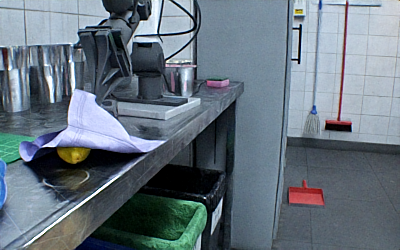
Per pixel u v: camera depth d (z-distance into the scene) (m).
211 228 1.278
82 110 0.489
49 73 0.908
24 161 0.468
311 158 3.007
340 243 1.673
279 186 1.528
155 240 0.922
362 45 2.981
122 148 0.471
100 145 0.447
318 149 3.263
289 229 1.838
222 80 1.263
